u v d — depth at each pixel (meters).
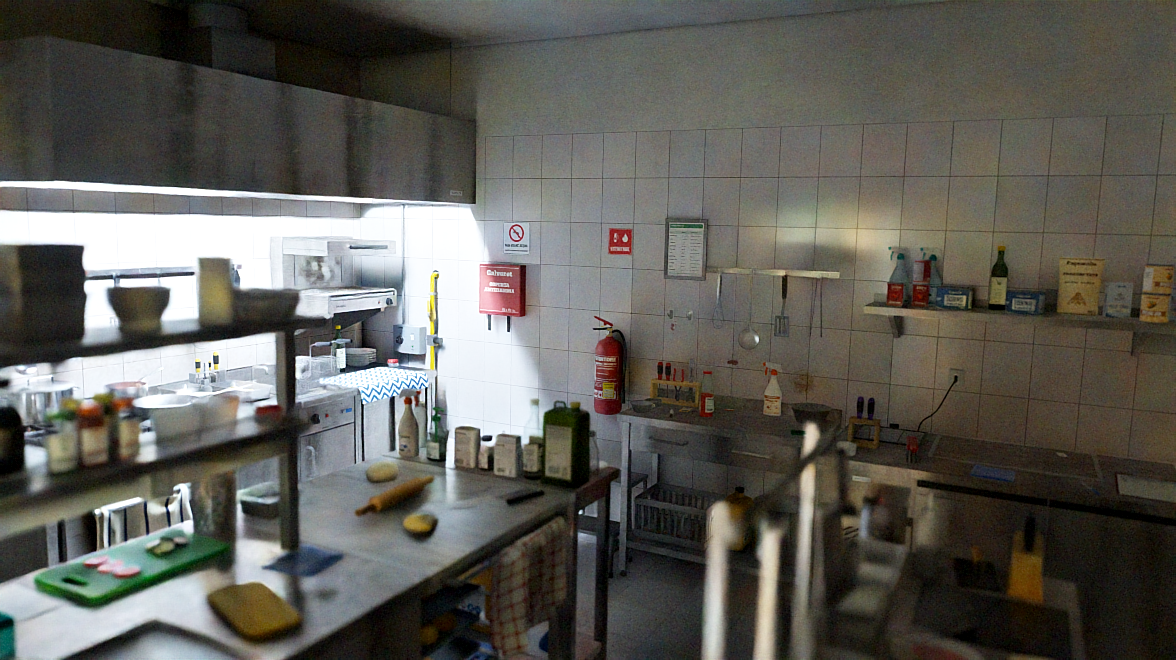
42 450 3.292
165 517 3.542
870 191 4.029
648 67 4.497
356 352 5.391
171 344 1.839
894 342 4.046
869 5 3.895
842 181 4.085
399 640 2.141
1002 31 3.700
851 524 3.538
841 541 1.831
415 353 5.356
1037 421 3.790
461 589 2.673
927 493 3.381
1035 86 3.662
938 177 3.882
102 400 1.875
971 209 3.830
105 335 1.809
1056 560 3.185
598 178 4.705
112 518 3.372
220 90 3.460
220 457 2.093
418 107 5.242
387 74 5.330
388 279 5.497
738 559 4.121
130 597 2.049
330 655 1.923
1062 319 3.441
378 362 5.611
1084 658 1.919
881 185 4.002
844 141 4.062
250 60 4.188
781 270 4.238
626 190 4.631
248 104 3.588
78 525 3.317
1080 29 3.563
